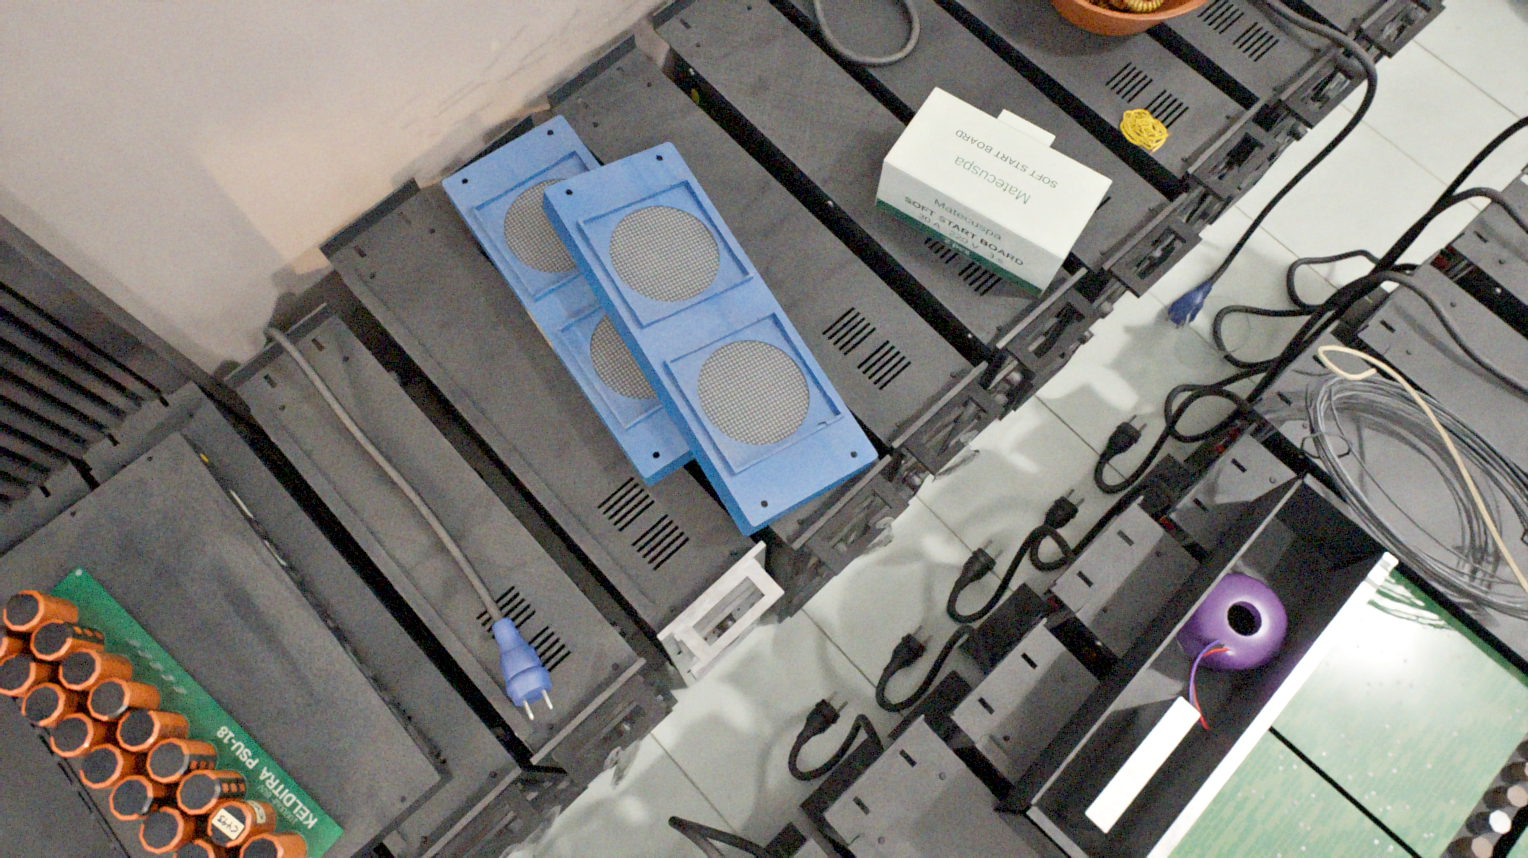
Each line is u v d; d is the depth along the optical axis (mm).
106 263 1052
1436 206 1237
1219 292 1705
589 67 1238
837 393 1085
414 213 1200
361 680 986
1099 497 1592
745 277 1101
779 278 1175
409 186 1190
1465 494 1097
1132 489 1389
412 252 1184
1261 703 931
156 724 911
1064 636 1121
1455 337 1129
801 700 1494
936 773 1005
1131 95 1256
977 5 1294
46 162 924
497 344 1148
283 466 1209
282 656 992
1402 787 915
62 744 904
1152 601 1059
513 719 1016
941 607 1537
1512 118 1816
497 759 1007
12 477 1070
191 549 1025
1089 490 1596
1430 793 914
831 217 1239
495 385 1132
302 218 1207
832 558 1065
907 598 1542
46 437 1046
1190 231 1189
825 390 1074
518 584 1062
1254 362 1616
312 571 1066
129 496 1042
